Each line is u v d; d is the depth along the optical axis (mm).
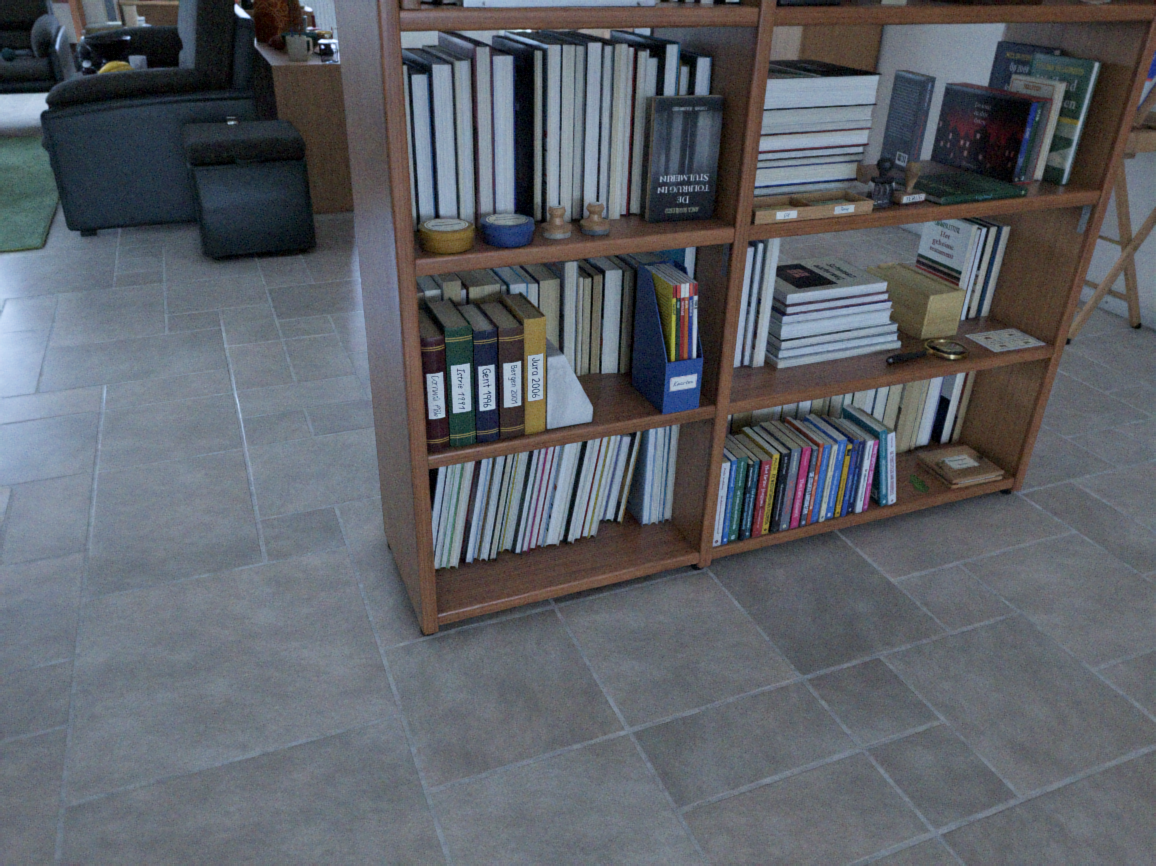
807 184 1644
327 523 1948
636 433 1781
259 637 1631
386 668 1570
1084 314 2878
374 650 1607
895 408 2098
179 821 1292
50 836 1267
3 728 1434
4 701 1484
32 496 2016
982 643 1657
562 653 1611
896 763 1410
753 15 1323
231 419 2351
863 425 1888
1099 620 1721
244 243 3449
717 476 1708
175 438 2257
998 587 1803
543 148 1423
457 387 1431
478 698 1512
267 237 3471
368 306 1587
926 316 1895
